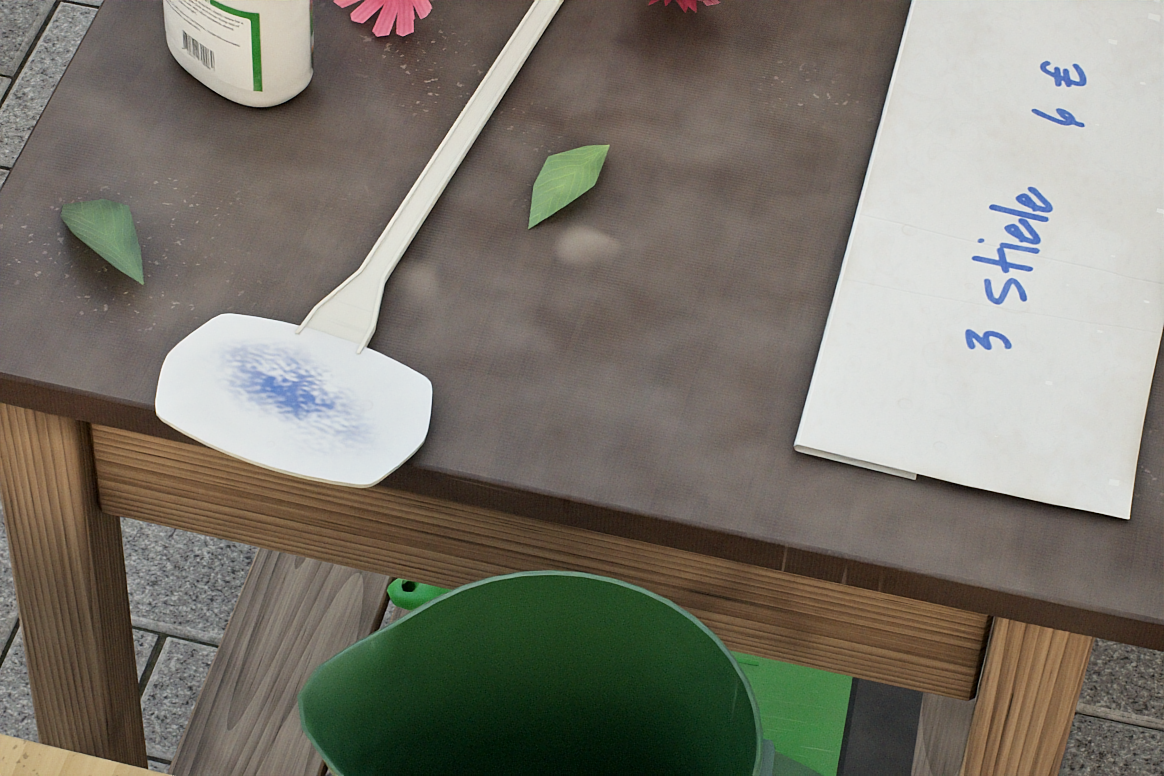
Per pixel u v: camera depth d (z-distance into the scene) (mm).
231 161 1475
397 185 1468
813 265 1443
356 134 1491
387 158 1481
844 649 1443
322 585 2018
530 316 1414
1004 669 1406
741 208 1467
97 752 1638
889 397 1380
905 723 1960
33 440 1457
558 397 1381
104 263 1426
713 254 1446
